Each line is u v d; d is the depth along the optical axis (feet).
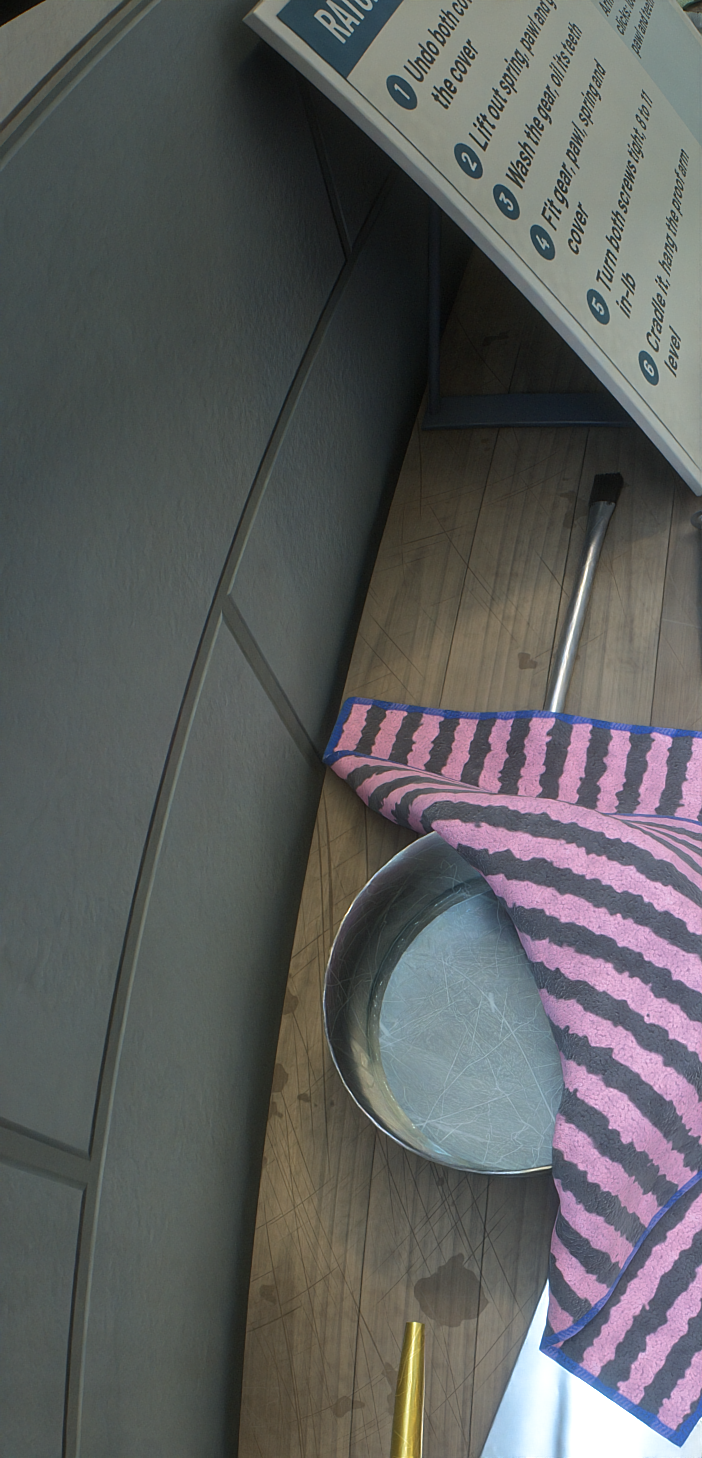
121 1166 1.099
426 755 1.516
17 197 0.549
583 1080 1.240
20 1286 0.905
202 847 1.223
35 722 0.830
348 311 1.308
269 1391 1.382
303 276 1.127
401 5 0.853
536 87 1.120
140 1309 1.156
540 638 1.558
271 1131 1.436
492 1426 1.374
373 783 1.436
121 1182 1.101
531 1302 1.405
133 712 1.004
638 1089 1.242
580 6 1.204
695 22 1.748
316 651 1.492
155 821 1.095
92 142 0.603
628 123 1.352
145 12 0.563
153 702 1.042
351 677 1.547
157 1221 1.194
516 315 1.687
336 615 1.547
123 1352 1.115
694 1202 1.406
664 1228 1.403
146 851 1.084
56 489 0.767
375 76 0.846
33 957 0.891
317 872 1.494
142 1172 1.150
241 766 1.300
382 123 0.875
